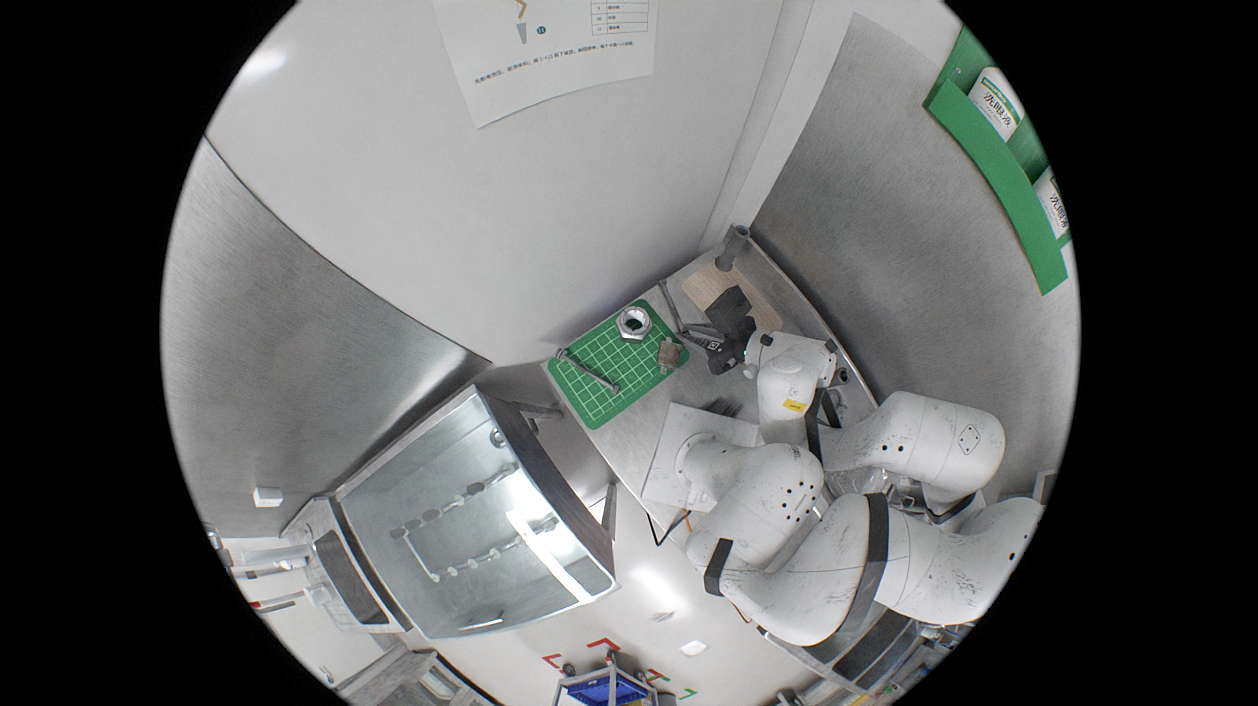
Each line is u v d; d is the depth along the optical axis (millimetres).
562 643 798
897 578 54
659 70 207
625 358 558
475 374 529
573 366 552
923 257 227
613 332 577
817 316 510
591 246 449
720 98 288
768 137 379
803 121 292
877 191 254
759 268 600
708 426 496
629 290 728
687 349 568
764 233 558
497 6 74
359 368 260
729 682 553
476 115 155
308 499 283
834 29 107
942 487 81
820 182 348
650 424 515
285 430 164
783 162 392
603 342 569
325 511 322
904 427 132
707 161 426
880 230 288
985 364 135
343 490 365
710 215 645
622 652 777
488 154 199
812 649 273
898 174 199
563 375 545
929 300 243
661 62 197
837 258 411
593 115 229
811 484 180
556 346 718
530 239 341
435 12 51
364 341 242
